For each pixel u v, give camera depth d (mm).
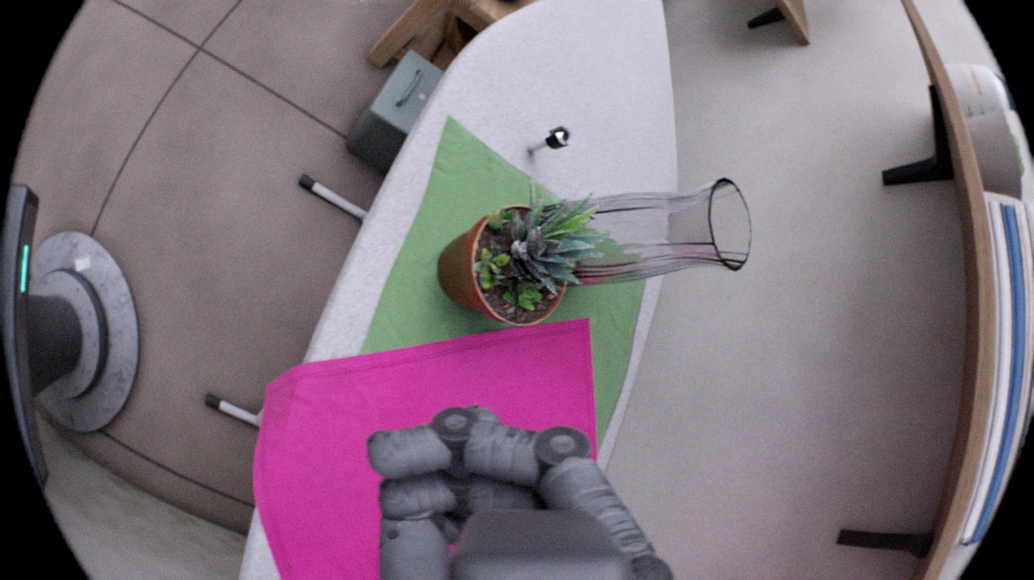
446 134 422
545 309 387
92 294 718
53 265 659
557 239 354
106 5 655
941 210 423
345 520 348
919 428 363
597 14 559
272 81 1090
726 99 827
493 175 452
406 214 399
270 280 1103
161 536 679
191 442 938
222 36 980
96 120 752
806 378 512
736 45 866
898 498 345
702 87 894
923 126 471
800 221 609
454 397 419
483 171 446
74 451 658
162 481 865
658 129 619
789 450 487
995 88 229
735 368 598
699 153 825
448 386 416
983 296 195
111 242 821
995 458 142
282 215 1124
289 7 1097
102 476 696
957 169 301
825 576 366
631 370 565
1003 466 128
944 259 405
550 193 495
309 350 357
